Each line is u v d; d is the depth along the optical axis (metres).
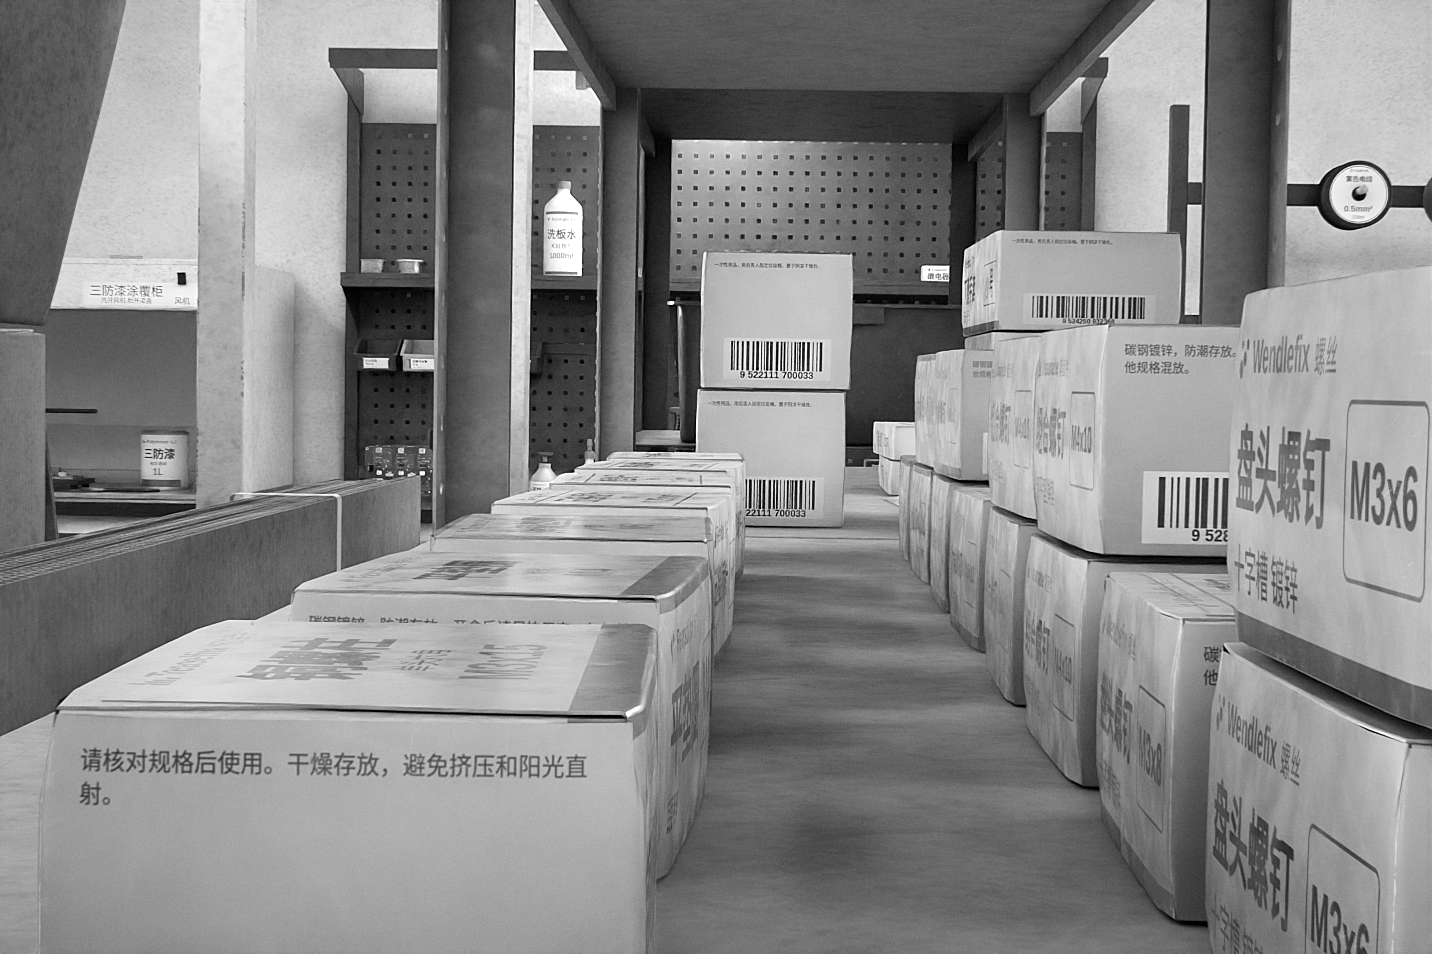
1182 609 0.412
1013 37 2.154
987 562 0.753
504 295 1.376
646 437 2.970
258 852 0.268
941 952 0.376
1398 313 0.269
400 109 5.446
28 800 0.497
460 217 1.374
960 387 0.922
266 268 5.139
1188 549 0.522
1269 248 1.358
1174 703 0.395
